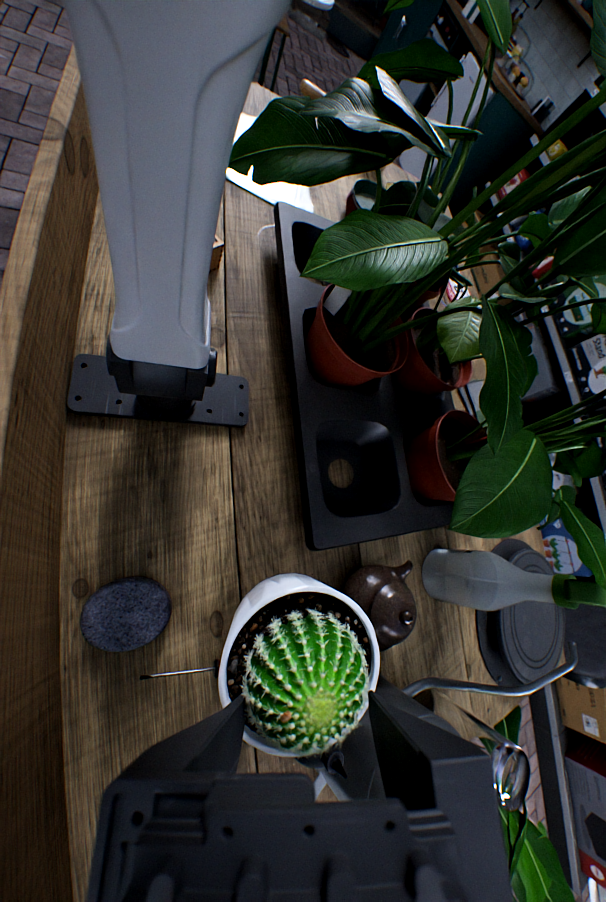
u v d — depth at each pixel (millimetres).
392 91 166
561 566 1585
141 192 96
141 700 258
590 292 304
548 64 1790
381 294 313
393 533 377
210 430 352
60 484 263
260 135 194
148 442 316
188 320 164
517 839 527
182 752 85
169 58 66
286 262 400
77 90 242
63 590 251
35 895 150
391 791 104
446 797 74
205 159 91
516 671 461
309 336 380
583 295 1493
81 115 259
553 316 1631
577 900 1507
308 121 187
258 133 193
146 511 300
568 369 1541
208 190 101
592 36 148
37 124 1060
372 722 134
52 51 1159
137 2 56
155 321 158
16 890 134
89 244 329
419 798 81
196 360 197
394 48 2447
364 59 2893
